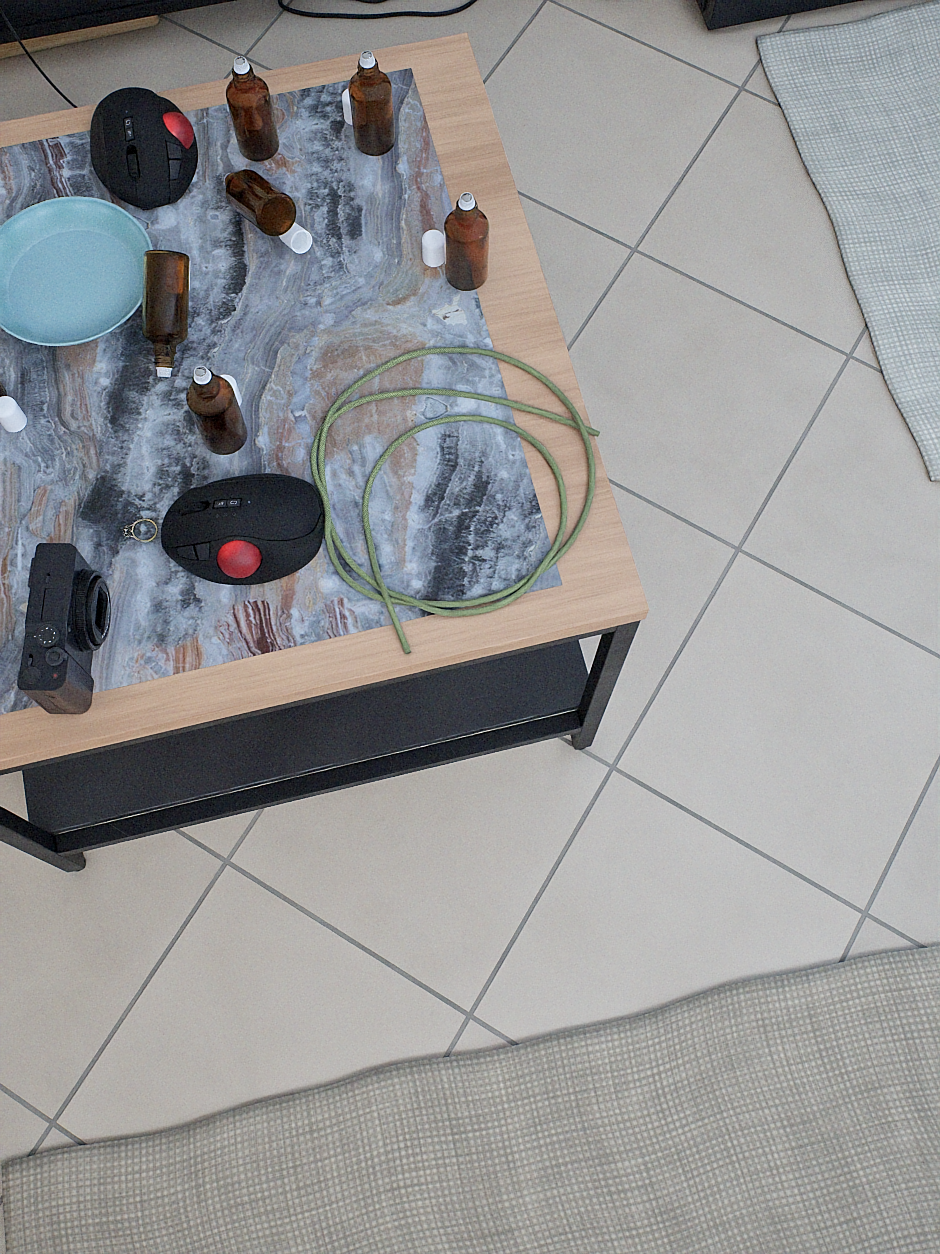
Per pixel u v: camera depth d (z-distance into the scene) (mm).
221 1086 1254
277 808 1350
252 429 1000
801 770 1364
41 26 1614
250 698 925
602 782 1360
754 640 1415
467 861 1331
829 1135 1234
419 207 1073
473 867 1329
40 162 1089
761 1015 1270
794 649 1411
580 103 1674
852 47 1697
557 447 995
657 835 1340
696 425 1509
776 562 1448
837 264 1587
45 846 1196
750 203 1619
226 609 947
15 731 916
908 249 1588
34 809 1229
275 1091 1253
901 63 1691
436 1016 1277
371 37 1713
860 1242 1202
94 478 985
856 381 1529
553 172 1636
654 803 1352
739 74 1691
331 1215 1209
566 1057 1257
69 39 1699
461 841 1338
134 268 1046
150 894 1319
